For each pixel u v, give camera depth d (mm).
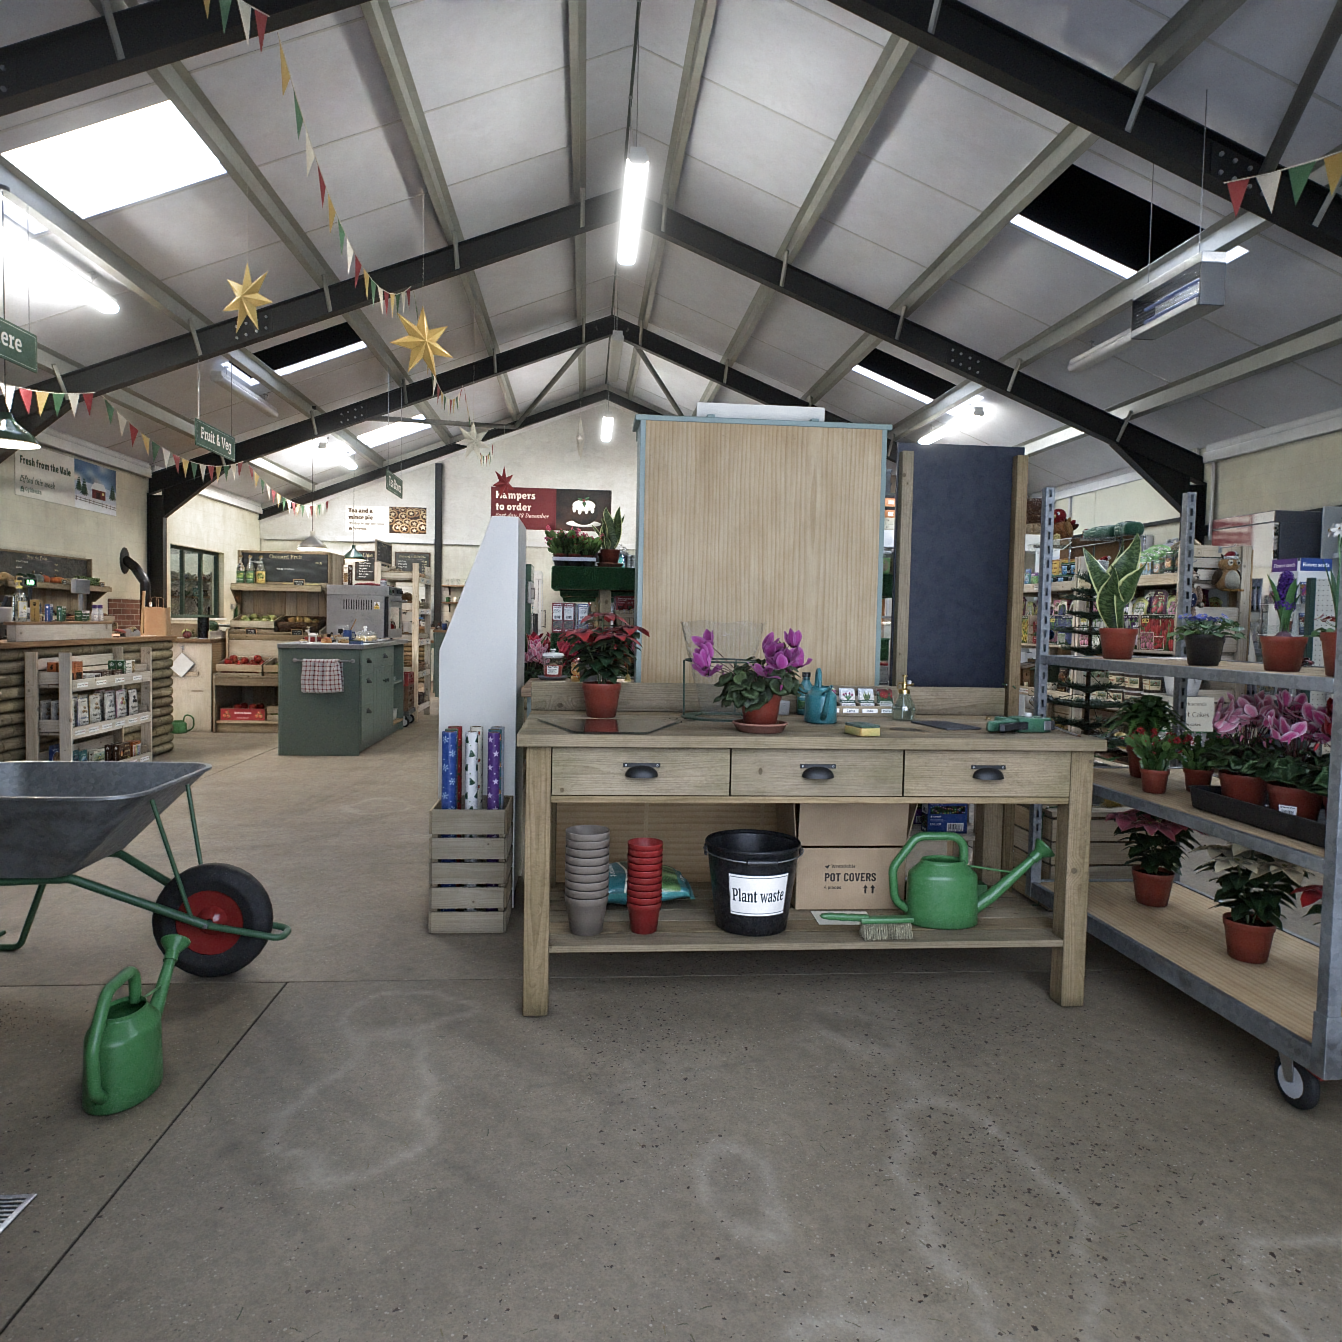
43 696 5512
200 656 8381
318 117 6619
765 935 2664
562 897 2998
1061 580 7455
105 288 7837
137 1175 1801
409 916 3382
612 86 7590
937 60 6030
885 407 12667
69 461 10701
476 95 7036
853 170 7591
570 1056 2327
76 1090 2114
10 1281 1511
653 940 2613
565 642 5571
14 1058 2258
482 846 3204
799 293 9460
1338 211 5659
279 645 7064
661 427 3379
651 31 6902
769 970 2929
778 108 7191
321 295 9041
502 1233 1654
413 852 4294
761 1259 1600
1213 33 5025
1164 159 5539
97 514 11342
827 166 7670
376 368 12138
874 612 3485
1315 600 4552
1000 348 9612
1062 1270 1588
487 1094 2134
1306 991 2349
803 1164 1883
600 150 8568
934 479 3603
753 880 2628
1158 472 9900
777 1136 1984
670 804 3466
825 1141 1969
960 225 7743
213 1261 1567
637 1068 2272
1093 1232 1690
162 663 7040
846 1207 1747
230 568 15612
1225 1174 1879
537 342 13026
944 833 2808
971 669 3654
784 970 2932
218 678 8322
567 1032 2461
